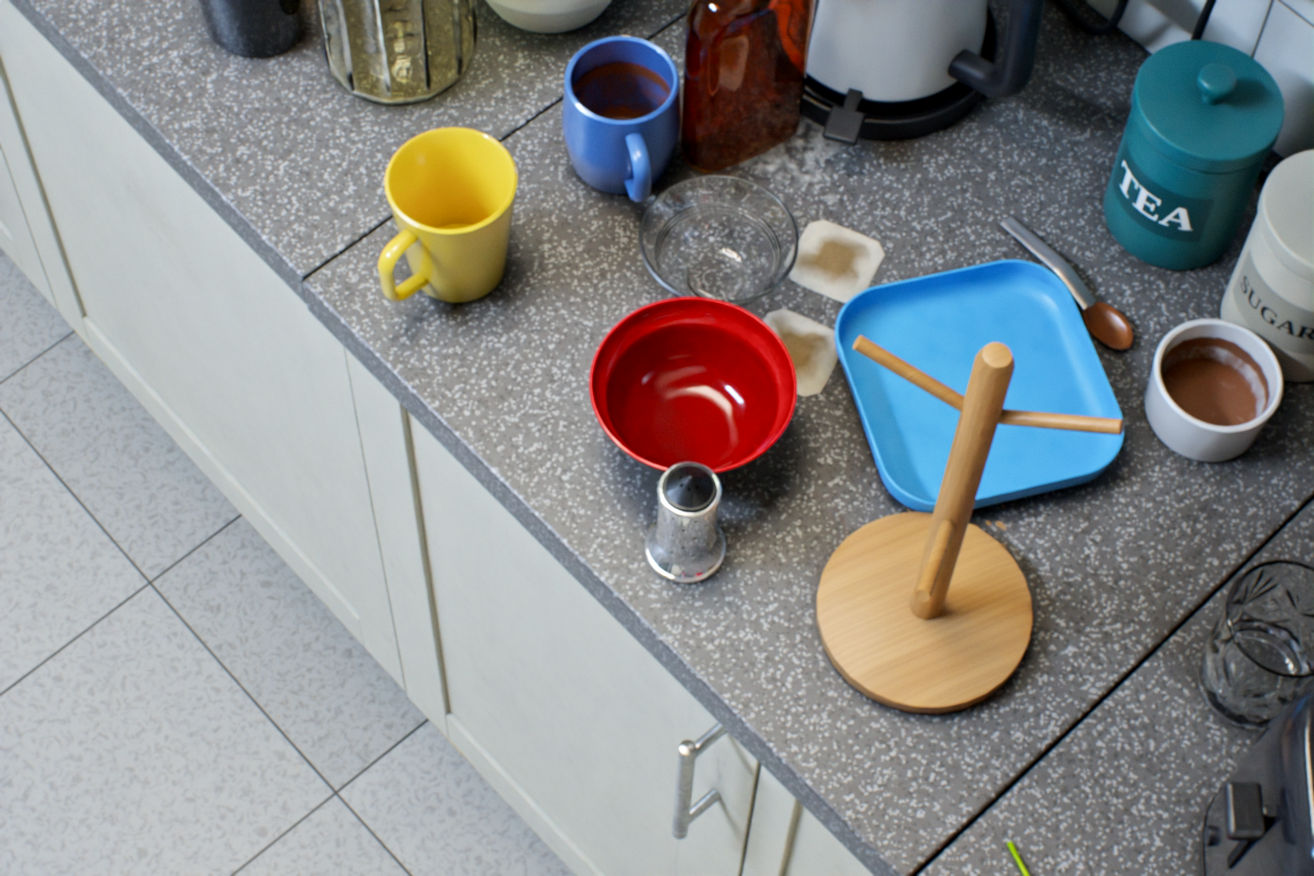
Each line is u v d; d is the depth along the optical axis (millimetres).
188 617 2456
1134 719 1428
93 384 2607
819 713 1428
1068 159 1657
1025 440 1530
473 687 2042
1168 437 1521
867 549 1467
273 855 2318
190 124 1660
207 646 2439
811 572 1479
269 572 2486
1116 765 1412
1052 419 1218
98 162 1972
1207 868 1352
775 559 1484
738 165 1648
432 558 1884
